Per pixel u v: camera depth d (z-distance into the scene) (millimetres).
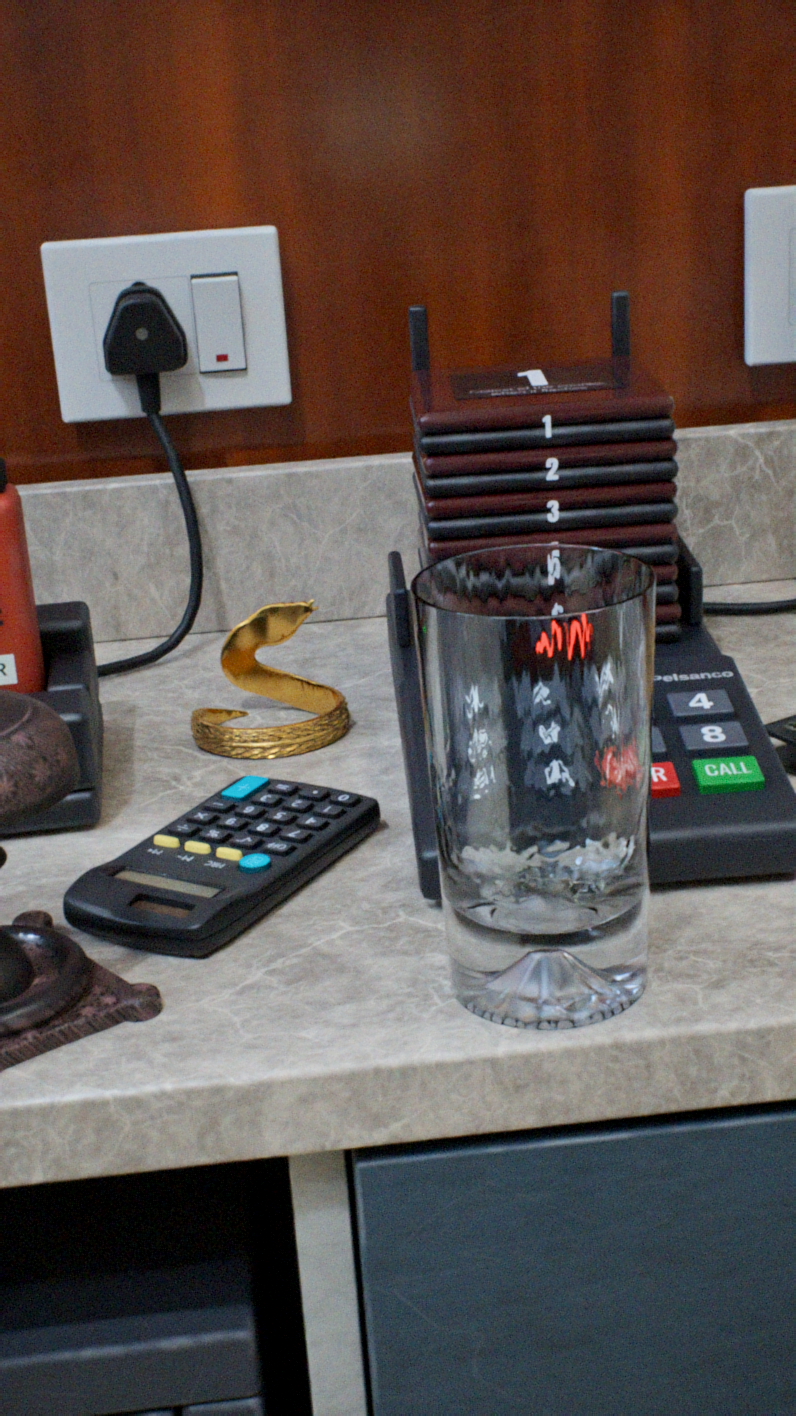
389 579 877
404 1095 589
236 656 852
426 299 964
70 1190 740
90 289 927
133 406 948
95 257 922
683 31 932
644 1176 611
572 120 942
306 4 911
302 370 970
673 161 953
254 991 630
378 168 940
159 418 933
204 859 693
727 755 711
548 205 955
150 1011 616
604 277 970
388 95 929
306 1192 621
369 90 927
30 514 943
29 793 575
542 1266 619
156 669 928
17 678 766
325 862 704
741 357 991
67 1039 605
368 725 843
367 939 659
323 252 951
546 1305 625
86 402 945
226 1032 607
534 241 960
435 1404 634
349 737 831
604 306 975
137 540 953
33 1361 652
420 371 855
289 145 932
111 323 924
